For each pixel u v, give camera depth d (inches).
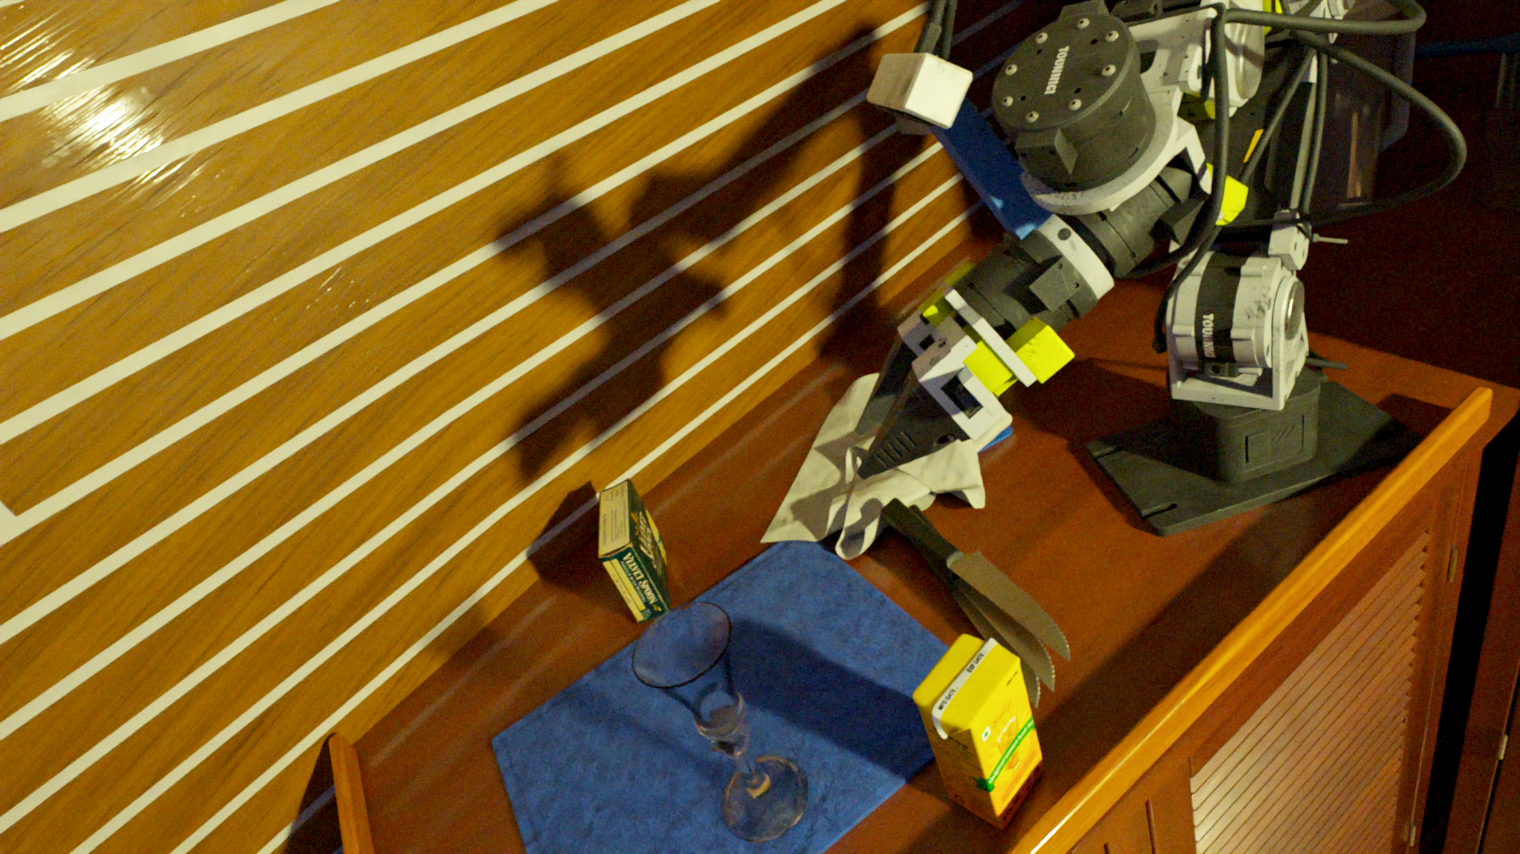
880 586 27.27
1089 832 18.71
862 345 41.44
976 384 14.13
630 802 23.38
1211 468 25.47
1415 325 28.90
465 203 29.18
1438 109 16.50
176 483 24.64
